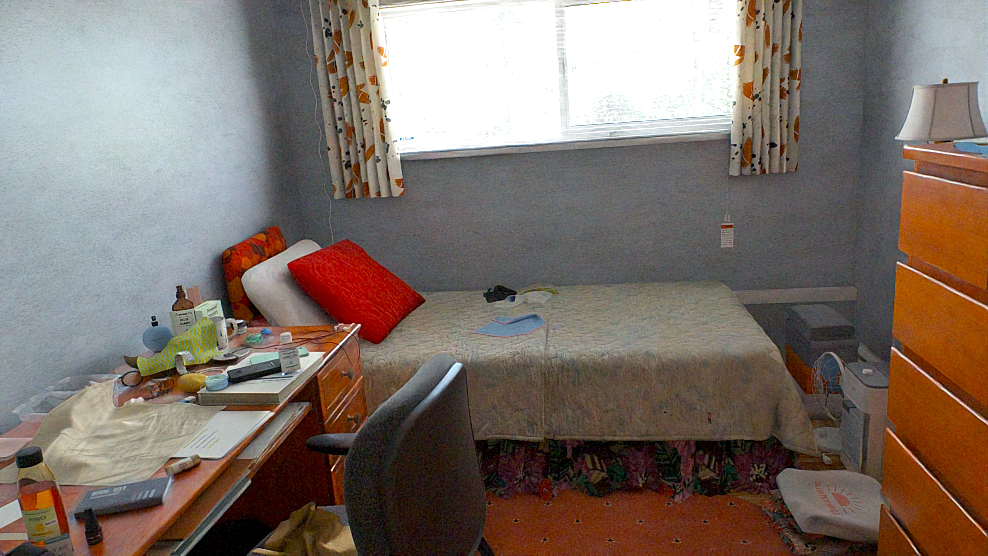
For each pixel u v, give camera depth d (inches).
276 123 132.12
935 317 61.73
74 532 46.78
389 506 47.70
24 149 72.14
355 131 132.05
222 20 113.62
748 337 99.86
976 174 56.07
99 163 83.24
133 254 88.77
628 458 99.99
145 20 93.32
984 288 53.91
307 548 60.73
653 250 135.19
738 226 132.07
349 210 140.70
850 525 78.43
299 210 141.04
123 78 88.30
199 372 75.76
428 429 51.09
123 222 87.11
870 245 123.57
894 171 112.78
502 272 140.01
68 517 48.69
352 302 110.77
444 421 53.59
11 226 70.08
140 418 64.59
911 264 67.97
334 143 134.16
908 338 67.14
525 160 133.88
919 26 102.50
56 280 75.71
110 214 84.79
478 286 141.36
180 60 101.13
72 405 61.43
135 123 90.29
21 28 72.42
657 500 96.39
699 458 99.14
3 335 68.57
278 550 61.66
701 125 131.16
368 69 127.81
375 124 130.51
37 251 73.27
